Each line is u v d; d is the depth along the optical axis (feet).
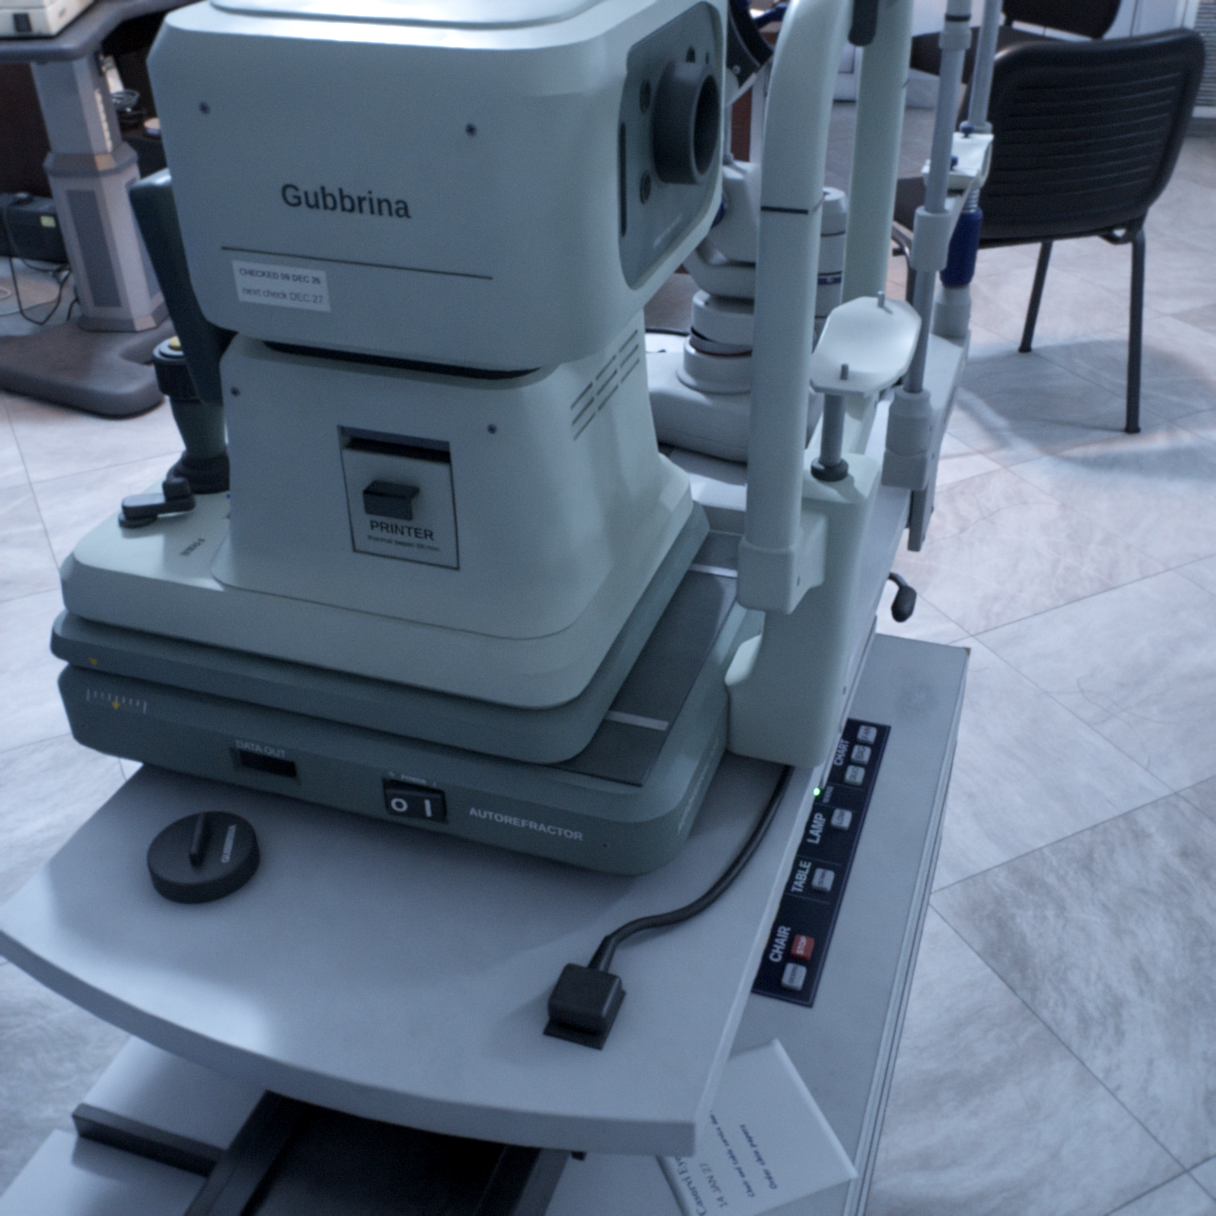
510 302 2.008
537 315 2.015
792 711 2.652
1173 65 8.067
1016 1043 5.337
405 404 2.292
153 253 2.372
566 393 2.319
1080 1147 4.957
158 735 2.690
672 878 2.548
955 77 2.919
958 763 6.736
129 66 14.694
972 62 12.806
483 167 1.907
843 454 2.511
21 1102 5.203
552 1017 2.252
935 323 3.991
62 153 10.311
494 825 2.504
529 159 1.889
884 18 2.303
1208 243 12.964
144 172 11.284
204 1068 2.847
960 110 8.079
